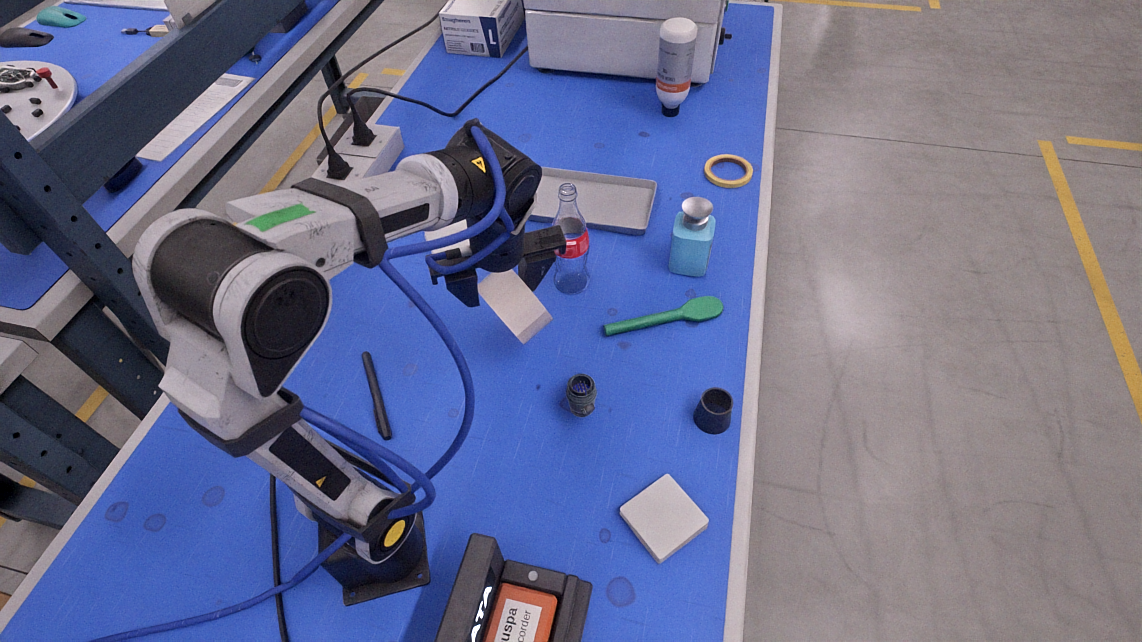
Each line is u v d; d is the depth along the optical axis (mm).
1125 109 2533
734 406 759
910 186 2283
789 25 3063
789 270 2044
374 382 787
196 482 722
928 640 1350
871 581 1431
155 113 980
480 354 822
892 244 2101
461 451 735
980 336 1850
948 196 2241
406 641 608
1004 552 1460
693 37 1018
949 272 2013
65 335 925
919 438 1651
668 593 627
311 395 792
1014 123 2500
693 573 638
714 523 670
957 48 2874
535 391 783
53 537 1568
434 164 450
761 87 1195
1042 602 1389
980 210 2190
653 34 1131
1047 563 1440
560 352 820
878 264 2047
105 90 904
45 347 1957
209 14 1051
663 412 758
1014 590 1407
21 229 812
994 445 1630
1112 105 2554
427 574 643
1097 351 1802
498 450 734
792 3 3206
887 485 1573
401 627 616
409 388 793
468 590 555
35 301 879
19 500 1499
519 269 724
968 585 1417
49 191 782
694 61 1152
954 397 1724
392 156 1076
